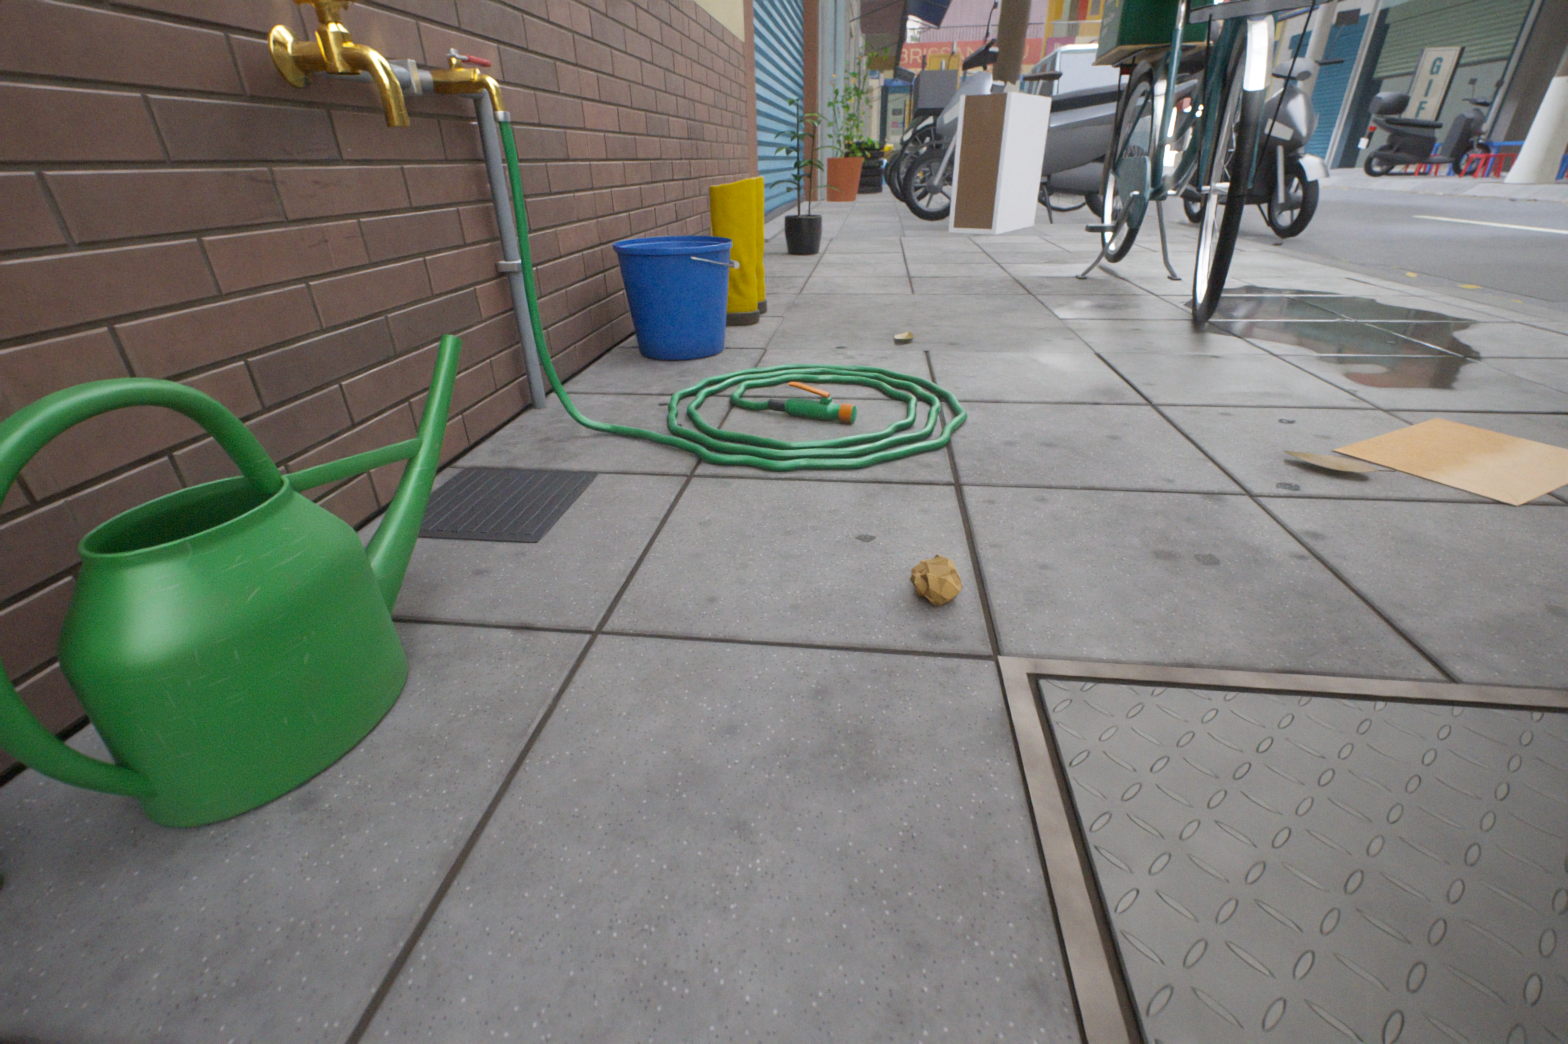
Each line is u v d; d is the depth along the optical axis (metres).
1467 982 0.394
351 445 0.900
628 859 0.474
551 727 0.587
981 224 4.208
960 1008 0.387
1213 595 0.743
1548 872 0.453
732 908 0.442
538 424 1.272
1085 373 1.501
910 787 0.524
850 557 0.829
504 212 1.186
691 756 0.555
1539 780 0.519
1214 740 0.560
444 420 0.710
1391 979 0.397
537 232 1.373
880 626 0.705
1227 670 0.636
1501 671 0.629
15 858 0.484
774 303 2.292
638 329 1.660
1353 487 0.974
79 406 0.416
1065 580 0.774
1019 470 1.048
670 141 2.202
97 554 0.439
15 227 0.539
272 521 0.506
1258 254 3.169
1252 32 1.528
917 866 0.466
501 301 1.246
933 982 0.400
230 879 0.466
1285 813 0.497
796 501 0.968
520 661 0.664
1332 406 1.280
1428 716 0.579
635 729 0.582
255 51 0.738
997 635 0.690
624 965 0.412
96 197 0.594
